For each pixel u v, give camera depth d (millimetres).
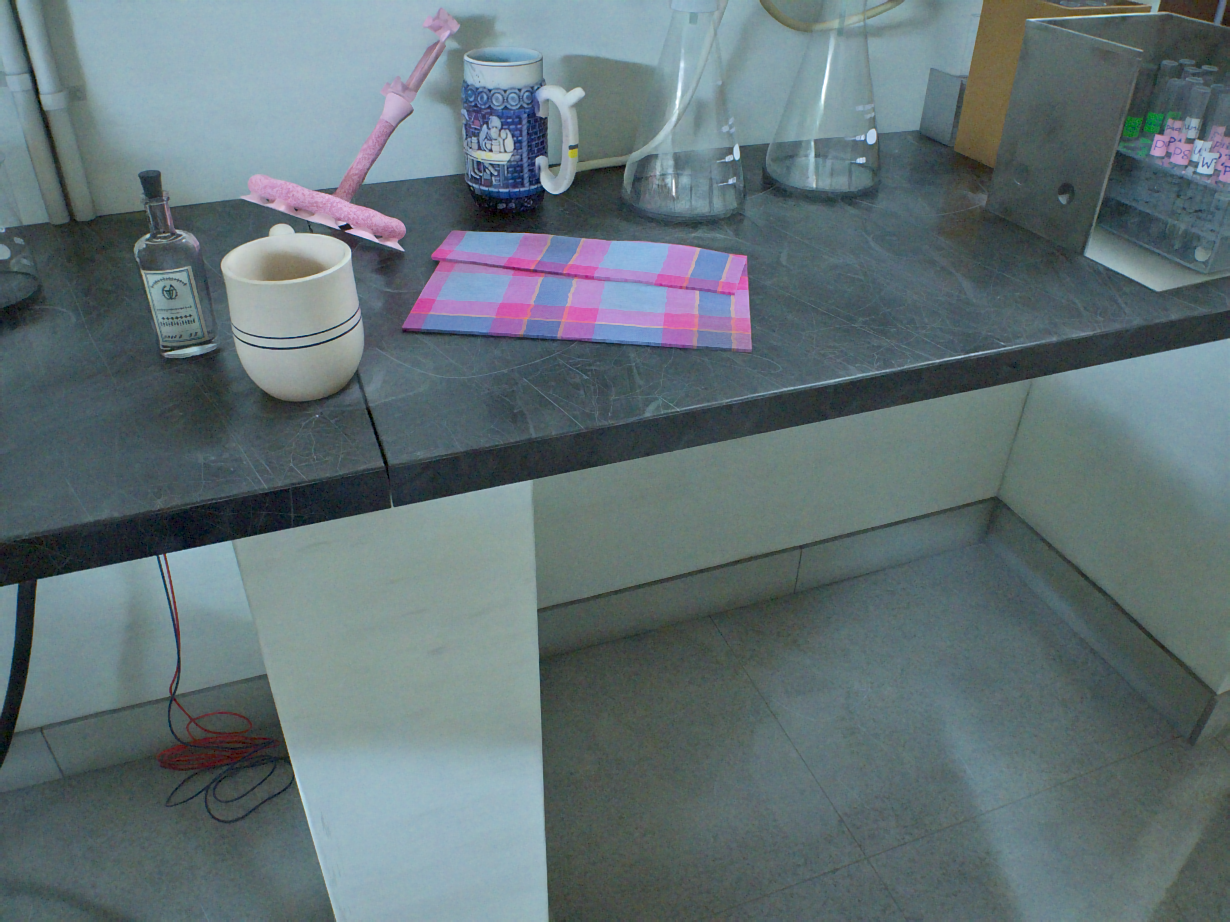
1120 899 1211
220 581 1260
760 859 1257
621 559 1499
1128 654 1505
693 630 1600
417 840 886
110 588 1206
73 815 1281
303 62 962
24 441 634
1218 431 1292
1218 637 1351
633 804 1324
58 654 1230
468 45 1010
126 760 1351
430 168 1067
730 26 1100
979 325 800
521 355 741
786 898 1212
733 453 1462
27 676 1231
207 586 1256
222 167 988
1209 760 1392
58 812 1283
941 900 1211
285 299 624
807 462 1530
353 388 697
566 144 916
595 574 1496
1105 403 1472
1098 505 1524
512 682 815
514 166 942
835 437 1522
